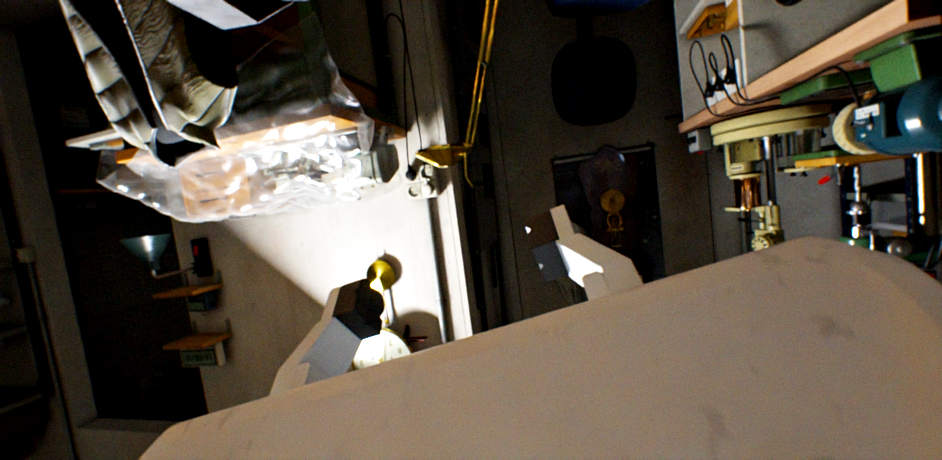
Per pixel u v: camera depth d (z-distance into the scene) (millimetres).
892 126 604
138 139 839
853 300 65
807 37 1002
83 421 2056
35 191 1968
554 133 2029
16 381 2120
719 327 72
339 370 139
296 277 1549
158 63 741
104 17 786
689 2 1574
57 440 2081
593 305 87
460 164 1603
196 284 1694
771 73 884
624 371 73
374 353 1379
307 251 1521
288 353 1602
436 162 586
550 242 118
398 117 1358
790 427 58
